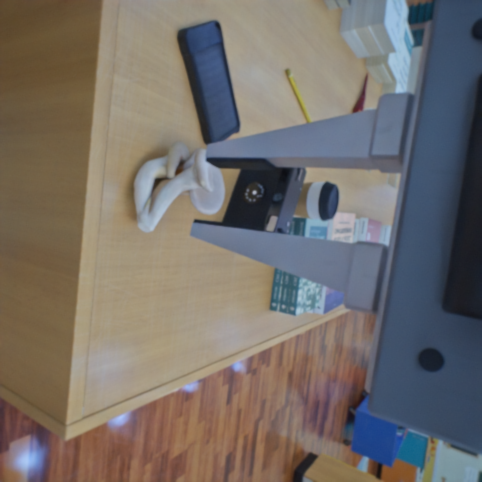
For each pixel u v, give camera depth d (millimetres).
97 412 420
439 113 112
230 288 607
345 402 4473
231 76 538
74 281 381
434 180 111
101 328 408
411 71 1310
